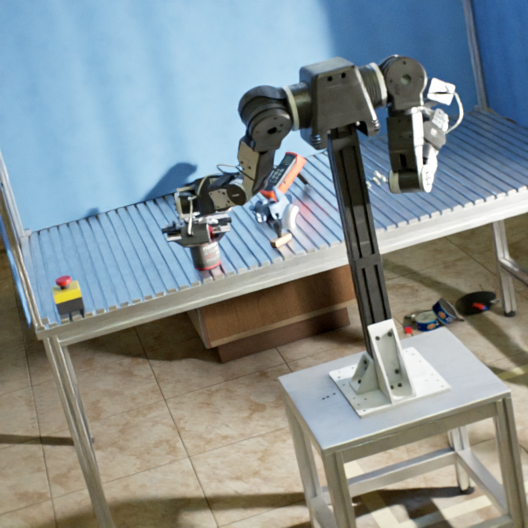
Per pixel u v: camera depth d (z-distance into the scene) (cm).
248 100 263.3
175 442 389.3
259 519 338.3
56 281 309.8
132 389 431.7
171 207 373.2
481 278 456.0
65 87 368.6
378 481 320.1
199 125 381.2
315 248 316.3
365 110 264.7
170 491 362.2
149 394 425.2
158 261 331.2
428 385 285.7
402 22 385.6
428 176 273.7
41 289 330.5
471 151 361.4
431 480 338.1
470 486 327.0
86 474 322.2
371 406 282.3
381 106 268.7
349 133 269.6
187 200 296.5
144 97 375.3
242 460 370.1
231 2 372.1
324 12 379.4
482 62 393.5
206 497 354.8
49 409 430.9
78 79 369.0
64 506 366.9
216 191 284.4
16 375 464.2
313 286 432.6
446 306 425.0
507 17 361.6
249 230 338.9
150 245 344.6
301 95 263.0
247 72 379.7
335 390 295.5
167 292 312.2
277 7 375.4
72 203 379.9
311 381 302.5
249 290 316.7
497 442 284.4
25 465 396.1
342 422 280.4
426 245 497.5
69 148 374.4
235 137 385.6
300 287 431.6
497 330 413.8
